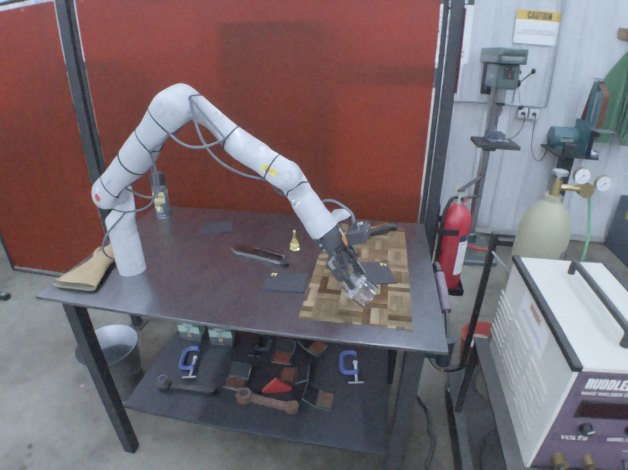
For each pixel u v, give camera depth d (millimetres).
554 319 872
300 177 889
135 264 1206
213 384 1513
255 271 1242
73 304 1084
